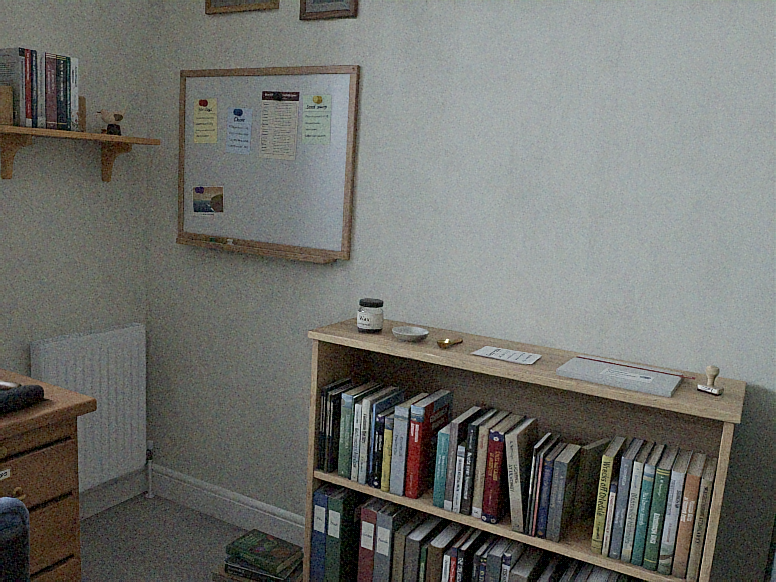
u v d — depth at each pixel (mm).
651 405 1447
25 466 1455
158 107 2461
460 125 1912
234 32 2256
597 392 1500
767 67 1536
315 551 1966
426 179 1982
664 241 1689
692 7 1596
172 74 2410
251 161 2266
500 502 1688
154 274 2570
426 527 1876
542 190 1822
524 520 1653
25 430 1420
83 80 2247
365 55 2030
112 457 2460
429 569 1797
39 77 1954
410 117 1983
